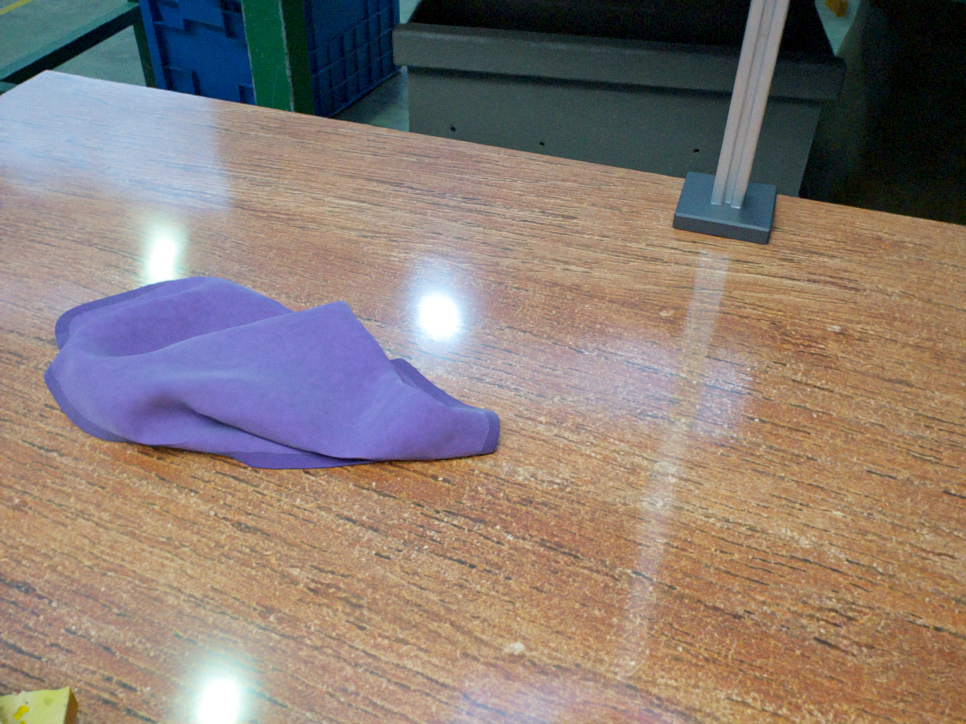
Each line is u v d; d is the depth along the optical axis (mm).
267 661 337
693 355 482
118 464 412
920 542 388
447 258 549
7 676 330
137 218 575
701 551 382
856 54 1676
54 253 543
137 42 2457
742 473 417
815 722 324
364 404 434
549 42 1098
